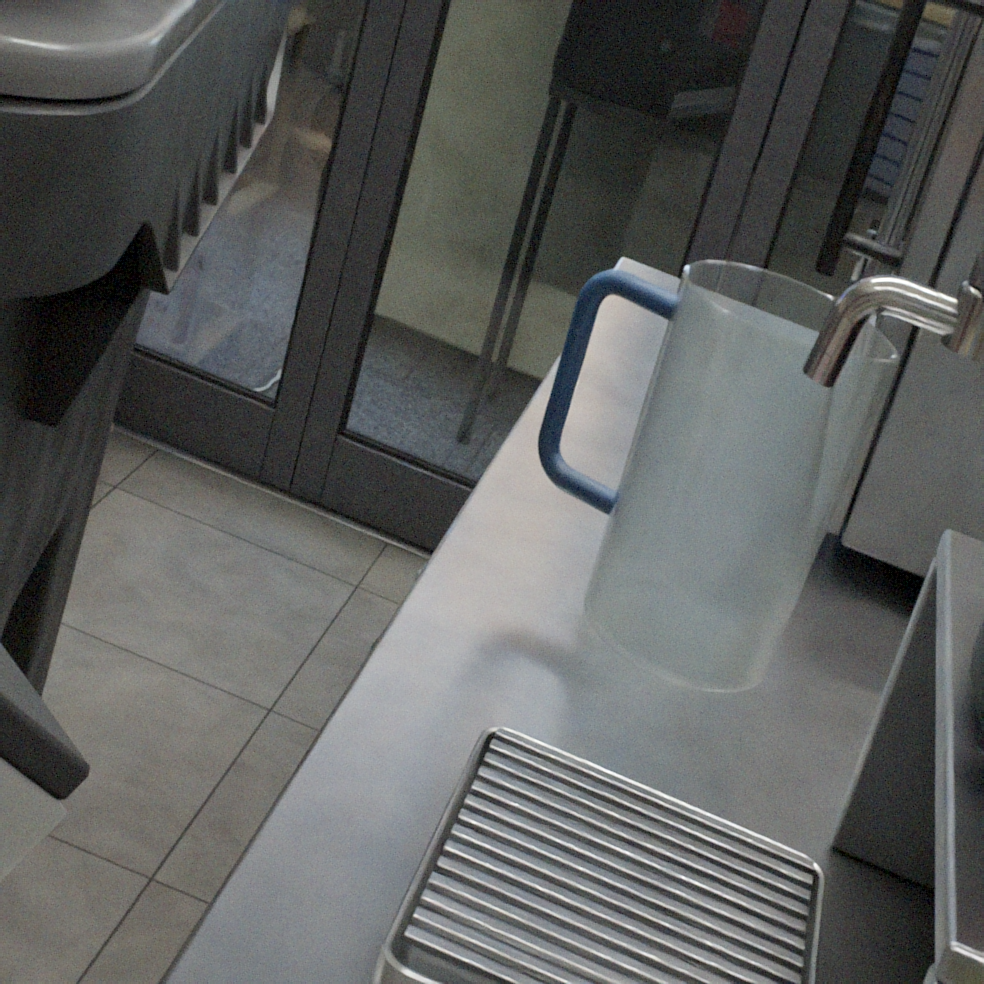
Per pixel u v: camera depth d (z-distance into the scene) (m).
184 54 0.890
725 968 0.694
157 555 2.781
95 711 2.393
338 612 2.797
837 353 0.629
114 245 0.819
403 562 3.000
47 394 0.997
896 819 0.828
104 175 0.783
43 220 0.761
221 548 2.858
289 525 2.990
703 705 0.917
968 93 1.025
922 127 1.396
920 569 1.103
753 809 0.847
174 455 3.079
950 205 1.043
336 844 0.729
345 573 2.909
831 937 0.779
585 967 0.668
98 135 0.768
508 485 1.072
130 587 2.680
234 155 1.156
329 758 0.779
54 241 0.770
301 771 0.765
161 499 2.936
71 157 0.759
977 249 1.044
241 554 2.861
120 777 2.290
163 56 0.821
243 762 2.393
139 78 0.787
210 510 2.953
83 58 0.746
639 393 1.269
